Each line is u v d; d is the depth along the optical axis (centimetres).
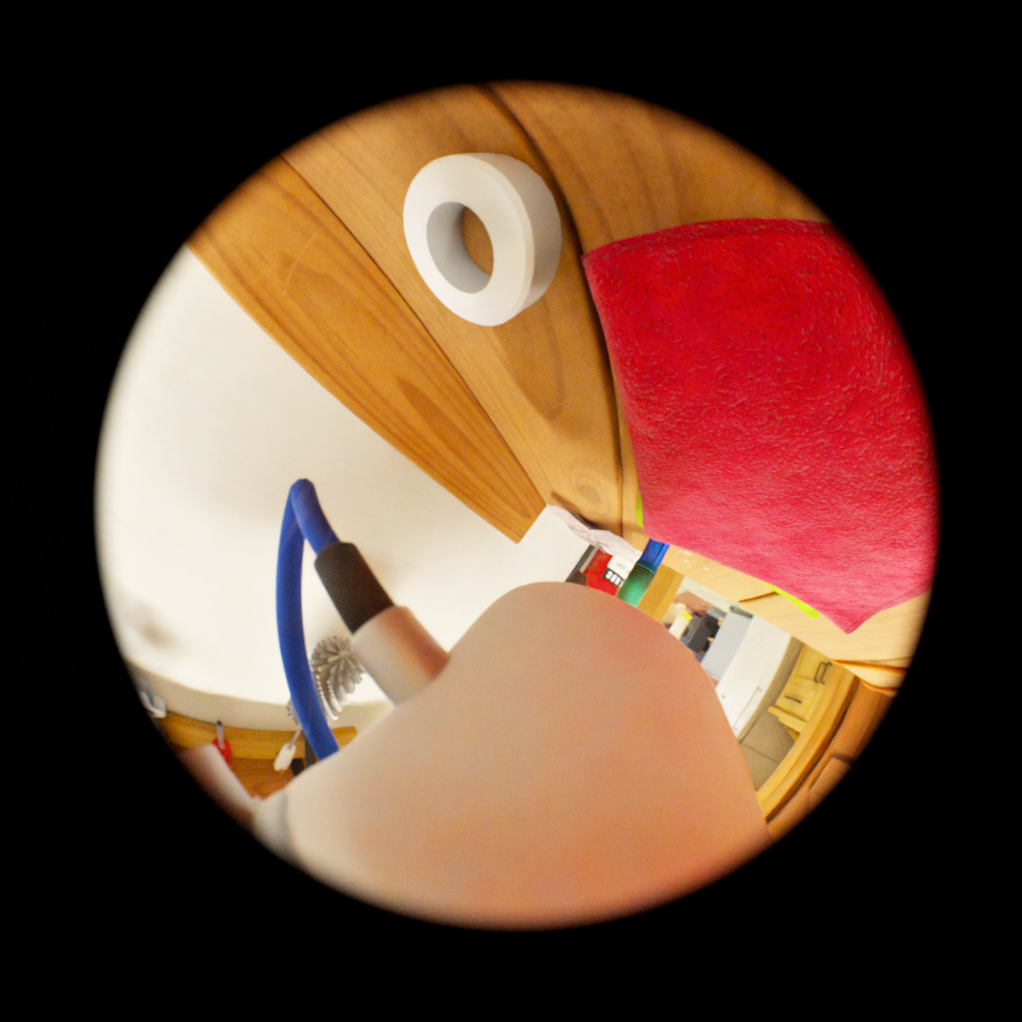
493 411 14.5
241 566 7.8
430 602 21.9
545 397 9.7
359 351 8.1
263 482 8.0
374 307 7.4
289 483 9.3
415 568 18.7
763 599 8.9
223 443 5.6
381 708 22.6
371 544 14.8
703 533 7.1
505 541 27.1
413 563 18.3
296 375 7.5
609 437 9.2
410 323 9.1
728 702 81.0
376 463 12.9
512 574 32.0
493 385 11.5
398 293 7.9
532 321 6.2
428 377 11.3
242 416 6.0
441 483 15.1
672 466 5.5
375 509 14.1
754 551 5.4
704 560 11.4
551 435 12.4
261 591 9.1
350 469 11.8
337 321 6.6
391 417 10.8
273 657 10.1
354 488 12.5
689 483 5.7
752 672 78.7
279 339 5.1
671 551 13.9
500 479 19.1
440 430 13.3
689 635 243.3
